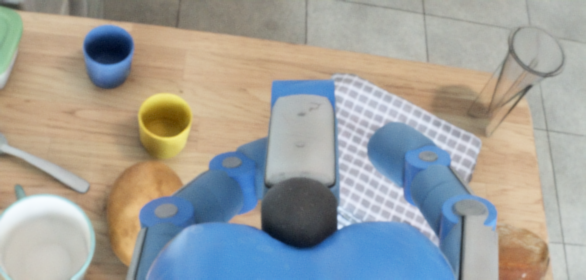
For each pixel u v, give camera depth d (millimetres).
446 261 183
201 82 837
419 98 910
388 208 762
